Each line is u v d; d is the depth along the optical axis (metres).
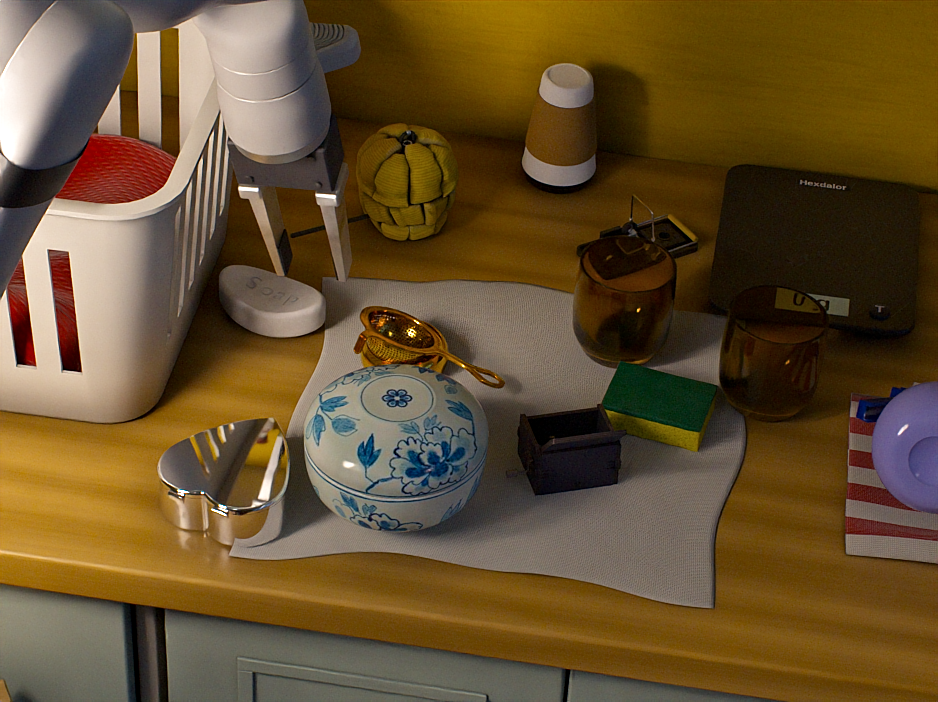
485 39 2.121
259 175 1.701
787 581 1.730
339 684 1.768
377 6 2.119
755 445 1.849
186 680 1.795
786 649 1.675
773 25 2.066
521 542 1.748
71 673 1.811
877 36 2.056
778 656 1.669
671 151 2.158
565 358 1.923
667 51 2.098
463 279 2.002
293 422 1.844
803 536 1.769
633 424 1.841
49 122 1.221
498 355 1.922
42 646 1.799
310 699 1.786
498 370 1.907
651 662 1.677
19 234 1.280
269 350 1.915
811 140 2.128
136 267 1.725
